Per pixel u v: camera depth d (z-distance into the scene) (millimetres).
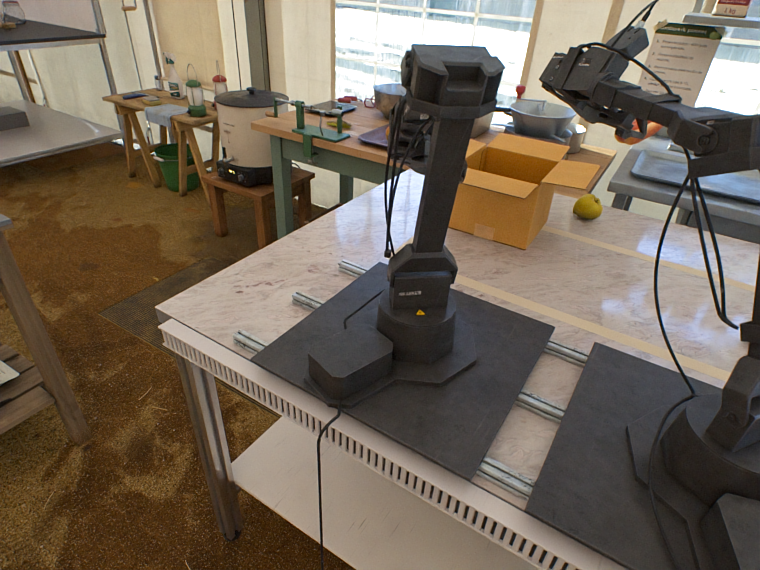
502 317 882
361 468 1279
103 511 1388
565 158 1843
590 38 1984
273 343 790
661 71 1764
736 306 1000
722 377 815
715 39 1645
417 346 736
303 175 2677
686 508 568
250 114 2305
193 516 1389
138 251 2604
